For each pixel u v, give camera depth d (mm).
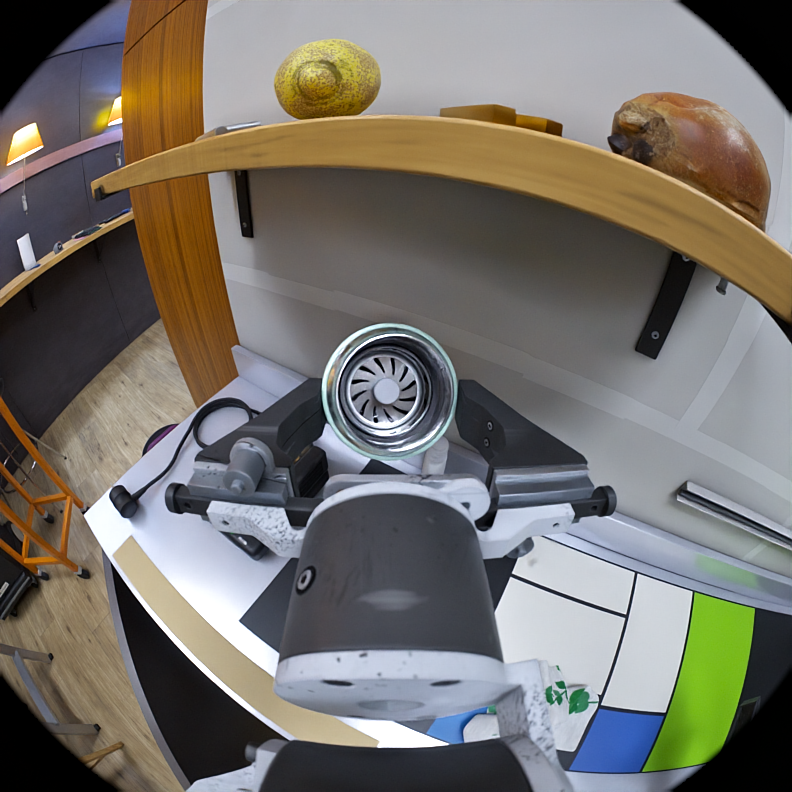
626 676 264
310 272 430
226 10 199
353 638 54
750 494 251
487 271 313
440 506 91
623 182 70
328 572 72
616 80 142
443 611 61
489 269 311
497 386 387
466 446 473
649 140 95
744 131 53
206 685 435
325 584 69
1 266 920
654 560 378
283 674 53
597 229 234
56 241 1319
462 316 358
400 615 59
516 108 203
